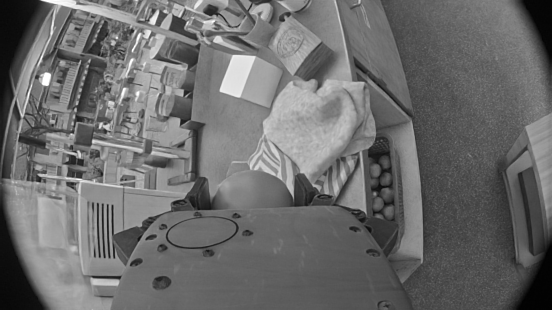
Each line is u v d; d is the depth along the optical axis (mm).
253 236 91
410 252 812
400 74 885
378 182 932
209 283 63
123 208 560
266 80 595
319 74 537
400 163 909
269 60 663
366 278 66
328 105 438
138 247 82
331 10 538
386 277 67
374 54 674
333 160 443
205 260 74
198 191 159
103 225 502
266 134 570
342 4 588
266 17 667
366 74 623
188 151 843
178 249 81
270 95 618
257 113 660
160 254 77
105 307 353
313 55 503
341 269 71
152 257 75
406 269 679
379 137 820
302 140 512
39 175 524
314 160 453
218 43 616
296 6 582
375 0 960
